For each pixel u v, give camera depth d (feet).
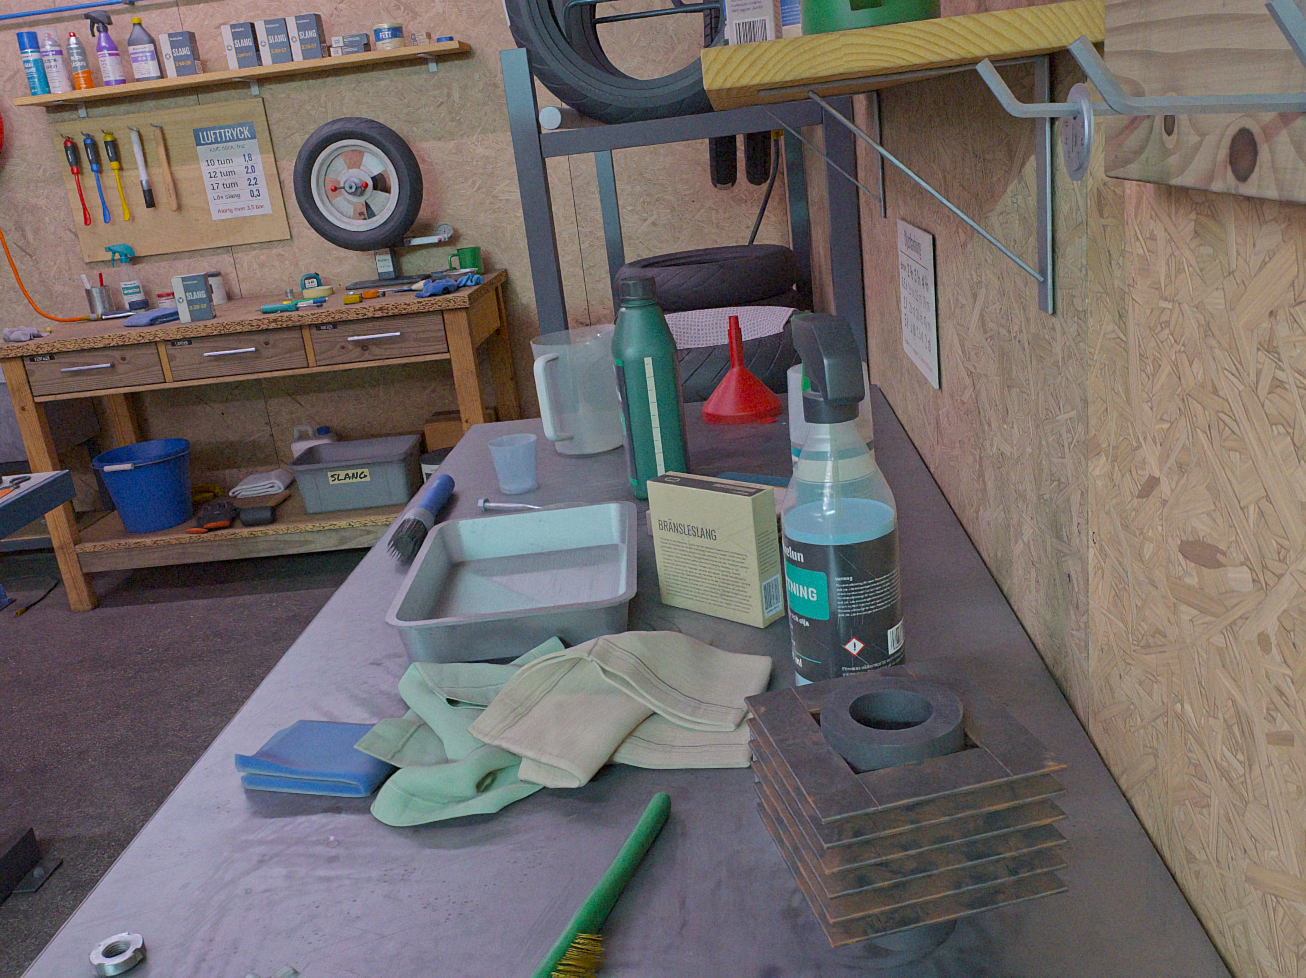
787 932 1.883
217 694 9.936
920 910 1.684
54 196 13.003
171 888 2.206
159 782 8.576
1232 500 1.555
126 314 12.524
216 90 12.548
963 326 3.303
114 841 7.864
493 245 12.884
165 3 12.305
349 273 13.074
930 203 3.652
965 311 3.254
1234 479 1.542
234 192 12.818
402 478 12.087
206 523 12.071
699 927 1.920
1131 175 1.618
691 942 1.887
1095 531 2.200
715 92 2.033
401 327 11.199
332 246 12.992
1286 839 1.486
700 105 6.262
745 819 2.201
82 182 12.884
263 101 12.533
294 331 11.273
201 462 13.877
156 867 2.280
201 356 11.405
